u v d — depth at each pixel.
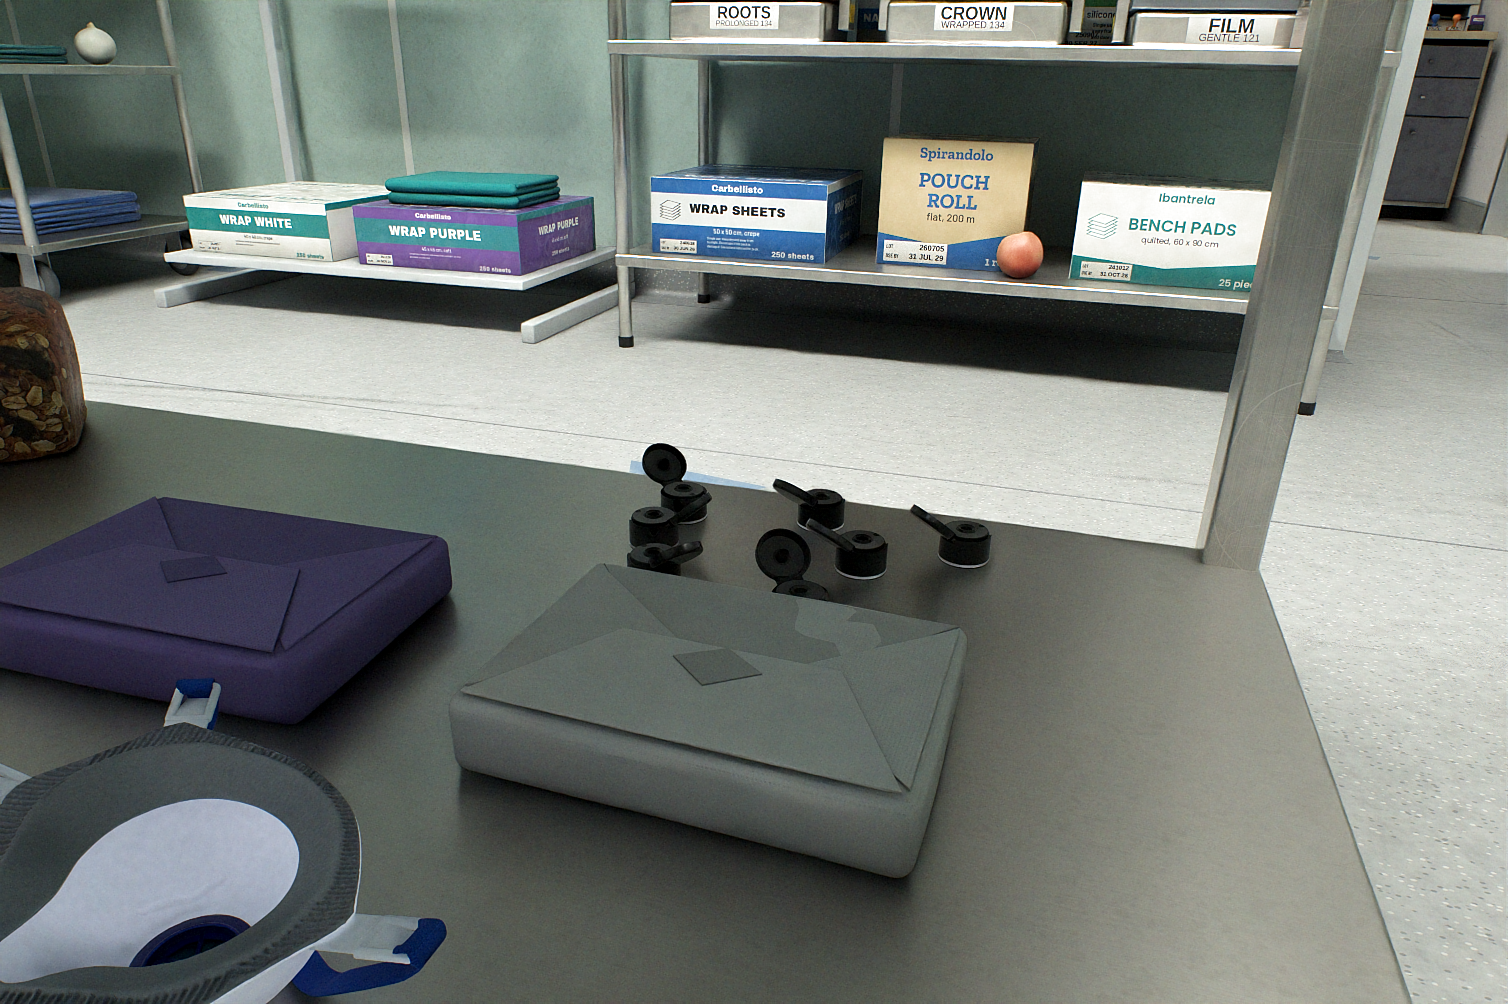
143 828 0.361
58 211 2.254
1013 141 1.736
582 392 1.668
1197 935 0.368
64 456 0.799
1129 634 0.571
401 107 2.431
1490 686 0.890
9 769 0.350
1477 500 1.302
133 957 0.335
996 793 0.440
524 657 0.459
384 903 0.375
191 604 0.496
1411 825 0.719
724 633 0.486
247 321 2.098
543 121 2.341
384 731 0.473
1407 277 2.894
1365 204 1.911
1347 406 1.682
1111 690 0.517
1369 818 0.725
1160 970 0.353
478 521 0.698
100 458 0.796
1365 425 1.587
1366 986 0.348
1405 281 2.830
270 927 0.291
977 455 1.422
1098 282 1.711
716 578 0.625
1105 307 2.129
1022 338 2.086
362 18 2.376
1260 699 0.512
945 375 1.809
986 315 2.209
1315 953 0.361
